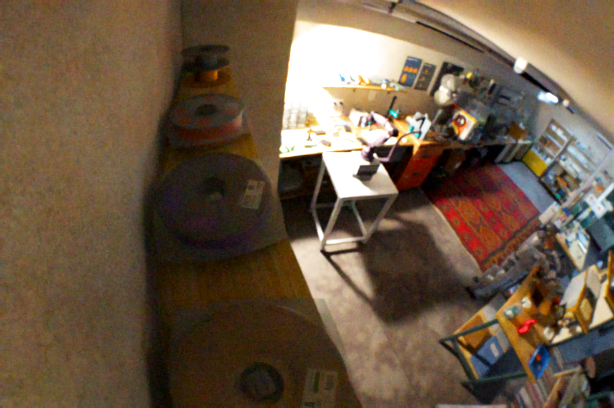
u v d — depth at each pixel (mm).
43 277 85
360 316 1981
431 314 2048
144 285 263
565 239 2134
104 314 146
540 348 983
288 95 2139
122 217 245
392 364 1669
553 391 1133
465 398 1389
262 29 1063
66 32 108
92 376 92
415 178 3107
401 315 2023
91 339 113
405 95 2825
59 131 123
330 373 209
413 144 2611
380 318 1985
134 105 324
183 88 763
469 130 3065
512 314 1138
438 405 1335
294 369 208
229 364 199
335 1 1281
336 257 2402
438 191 3467
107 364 117
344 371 212
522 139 4428
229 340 218
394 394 1466
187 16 855
